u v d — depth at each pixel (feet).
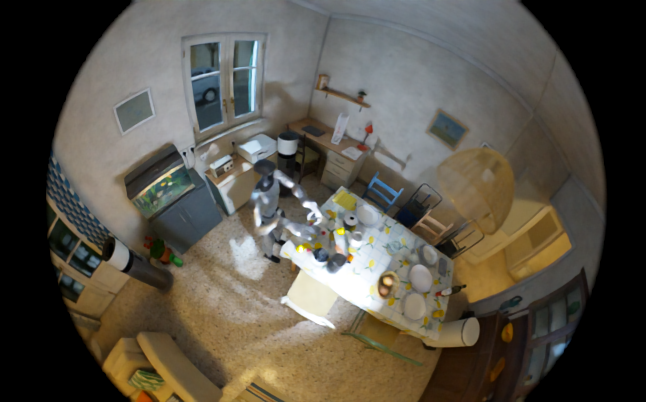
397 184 8.584
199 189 4.342
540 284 1.991
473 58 2.786
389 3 2.071
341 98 6.762
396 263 4.173
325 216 4.323
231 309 4.281
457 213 7.190
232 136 5.632
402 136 6.892
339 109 7.817
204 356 2.795
